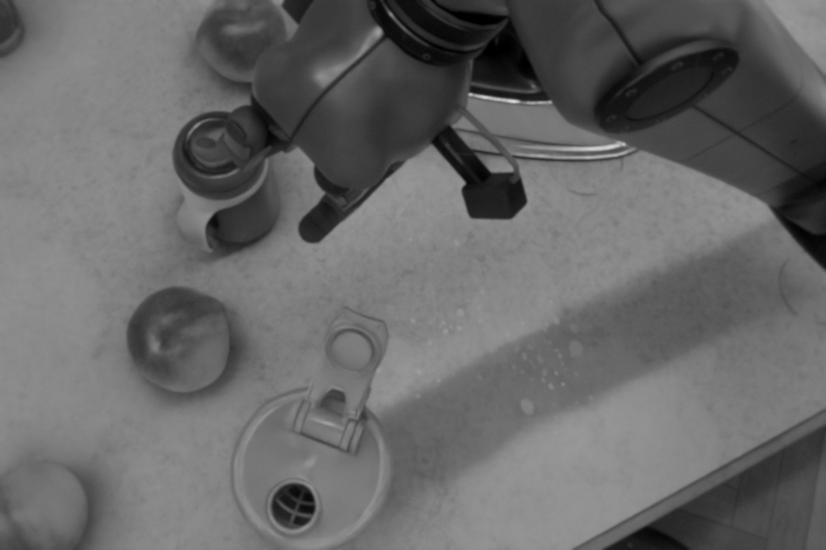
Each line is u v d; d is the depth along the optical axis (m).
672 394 0.705
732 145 0.347
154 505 0.654
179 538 0.647
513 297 0.723
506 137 0.760
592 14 0.241
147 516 0.651
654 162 0.771
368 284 0.719
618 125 0.269
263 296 0.710
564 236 0.743
